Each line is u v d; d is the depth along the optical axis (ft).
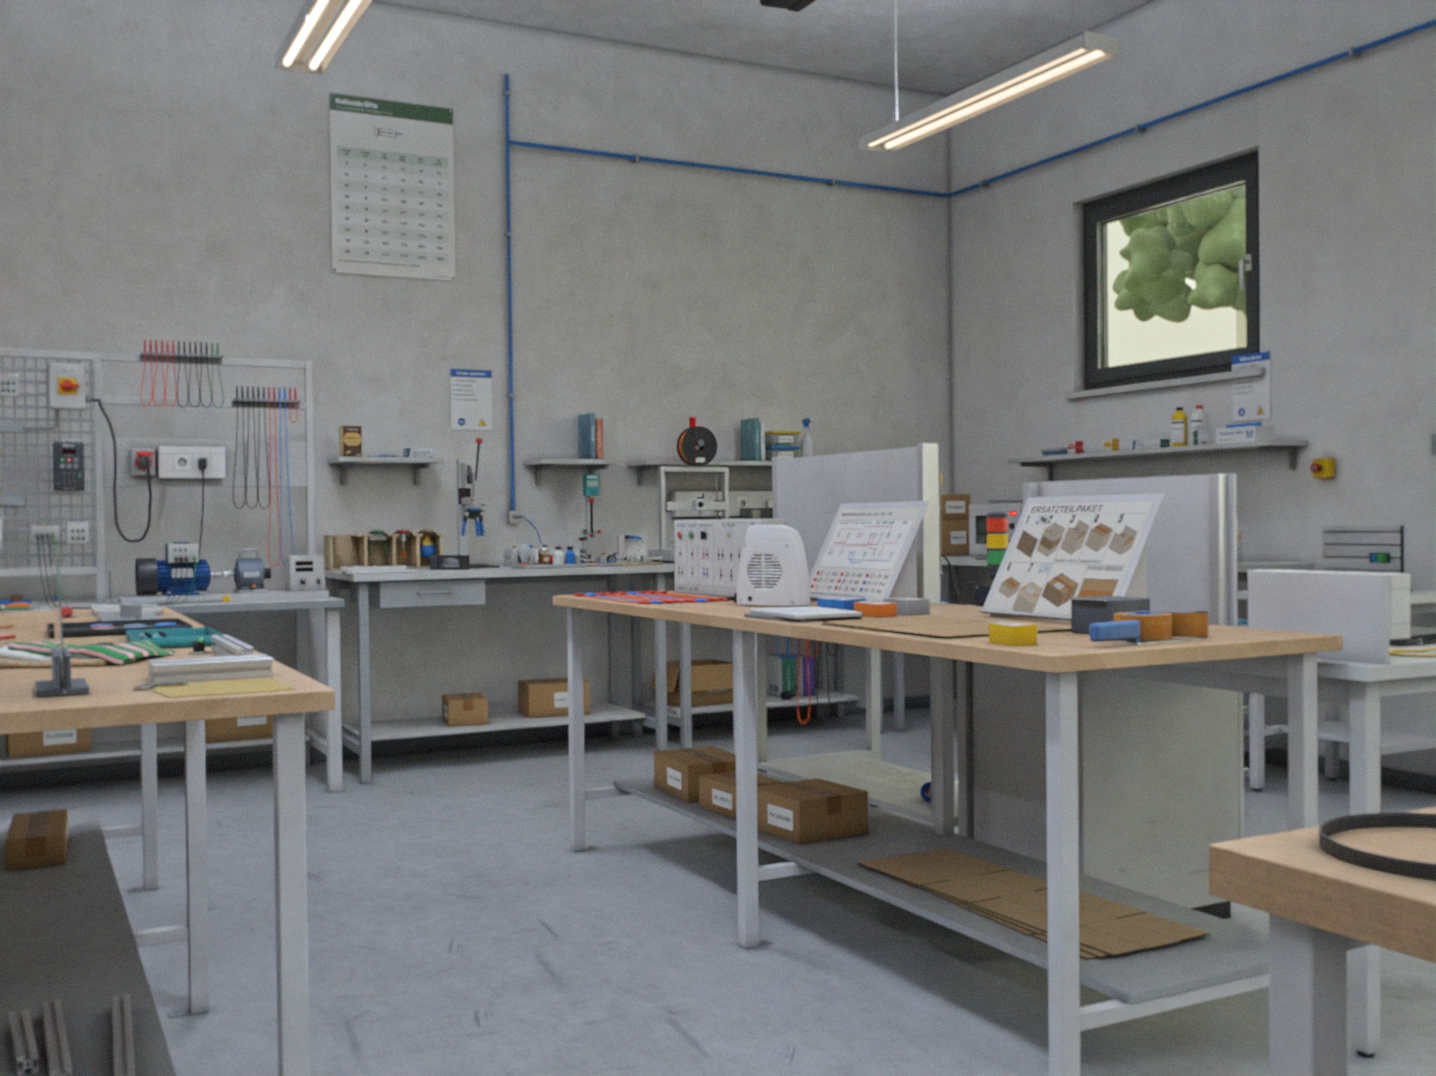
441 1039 9.621
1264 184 19.887
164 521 20.039
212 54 20.298
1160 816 11.872
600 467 22.665
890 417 25.910
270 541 20.728
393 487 21.581
